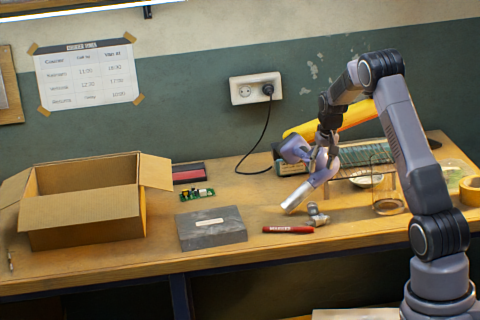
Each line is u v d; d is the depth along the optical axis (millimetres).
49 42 2641
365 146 2607
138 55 2679
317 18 2691
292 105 2779
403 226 2220
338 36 2717
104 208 2195
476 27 2748
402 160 1765
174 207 2481
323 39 2716
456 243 1717
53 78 2678
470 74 2799
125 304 2966
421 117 2834
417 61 2768
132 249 2258
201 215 2340
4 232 2439
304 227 2240
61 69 2671
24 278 2168
